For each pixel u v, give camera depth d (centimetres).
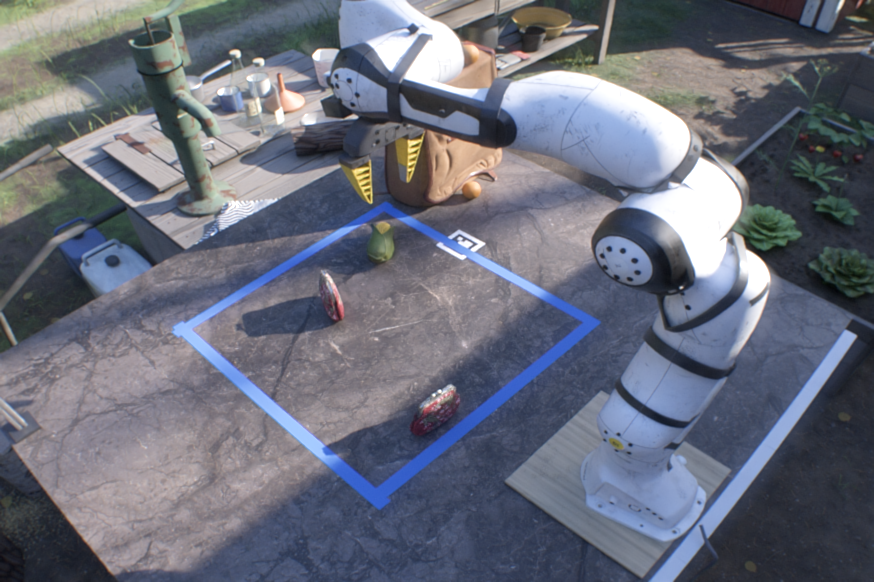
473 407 132.5
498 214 173.9
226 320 148.8
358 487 120.4
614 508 115.2
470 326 147.3
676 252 67.5
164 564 109.6
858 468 205.3
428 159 160.9
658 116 67.5
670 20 443.6
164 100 179.7
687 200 69.6
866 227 233.4
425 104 75.5
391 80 75.7
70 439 126.8
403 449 126.0
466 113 73.3
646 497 109.0
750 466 122.6
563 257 162.5
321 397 134.3
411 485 120.7
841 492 199.5
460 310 150.6
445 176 170.6
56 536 190.7
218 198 213.6
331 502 118.3
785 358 140.3
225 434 128.1
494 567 109.8
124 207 211.6
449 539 113.4
